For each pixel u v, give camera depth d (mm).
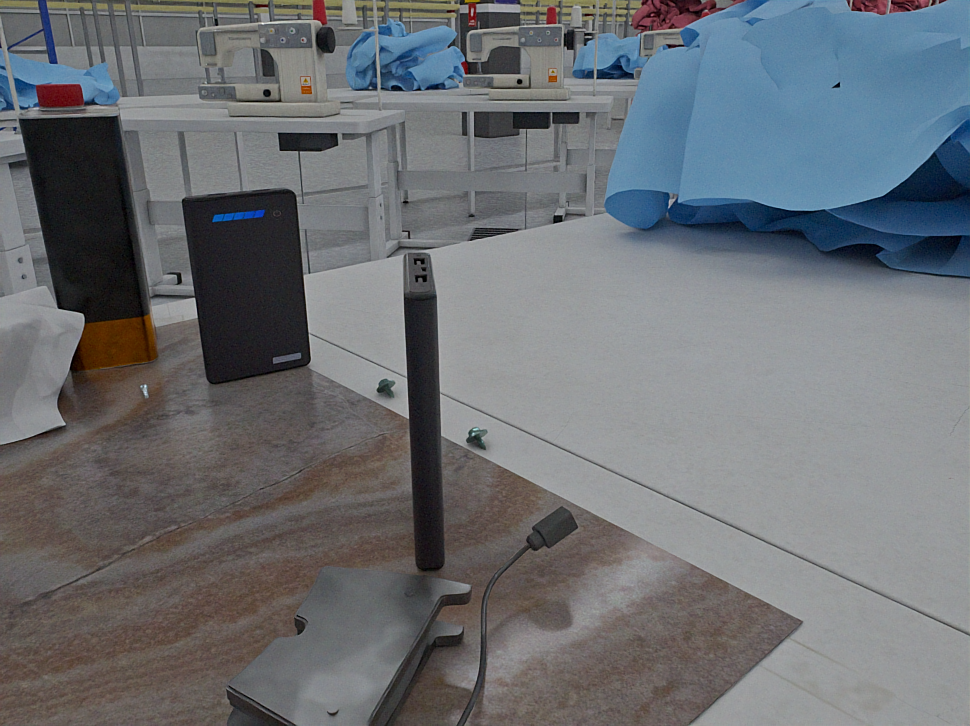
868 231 985
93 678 329
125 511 447
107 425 549
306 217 3348
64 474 486
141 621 361
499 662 335
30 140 578
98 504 454
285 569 396
